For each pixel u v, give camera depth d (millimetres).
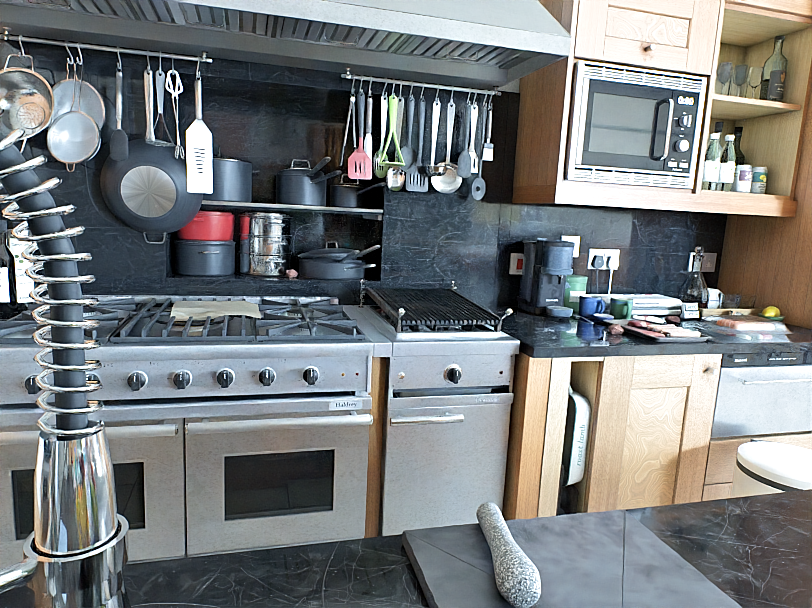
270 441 1567
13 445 1395
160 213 1867
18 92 1767
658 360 1818
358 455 1644
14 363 1382
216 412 1491
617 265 2458
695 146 2097
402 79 2103
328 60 1891
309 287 2148
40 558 260
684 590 563
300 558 611
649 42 1991
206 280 2045
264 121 2341
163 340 1485
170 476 1510
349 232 2514
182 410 1467
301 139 2392
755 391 1949
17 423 1368
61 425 264
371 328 1793
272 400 1540
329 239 2496
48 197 245
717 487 1978
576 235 2414
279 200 2221
